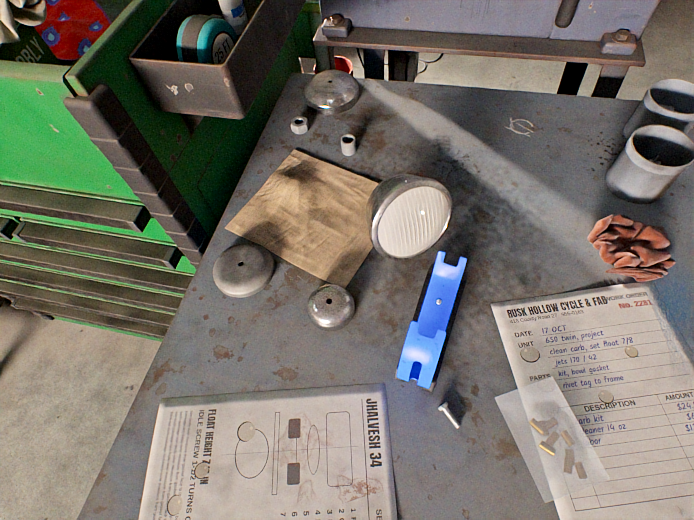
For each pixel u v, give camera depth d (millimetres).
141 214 578
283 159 699
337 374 505
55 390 1447
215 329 548
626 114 695
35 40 528
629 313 515
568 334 509
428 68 2215
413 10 799
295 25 992
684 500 414
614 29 748
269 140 726
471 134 697
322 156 696
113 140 451
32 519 1246
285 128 739
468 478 438
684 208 591
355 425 473
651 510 411
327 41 842
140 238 683
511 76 2132
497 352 505
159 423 489
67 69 406
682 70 2061
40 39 535
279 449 465
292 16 582
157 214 571
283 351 525
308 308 533
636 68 2093
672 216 586
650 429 449
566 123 695
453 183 646
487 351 506
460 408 474
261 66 515
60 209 591
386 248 527
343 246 597
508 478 435
